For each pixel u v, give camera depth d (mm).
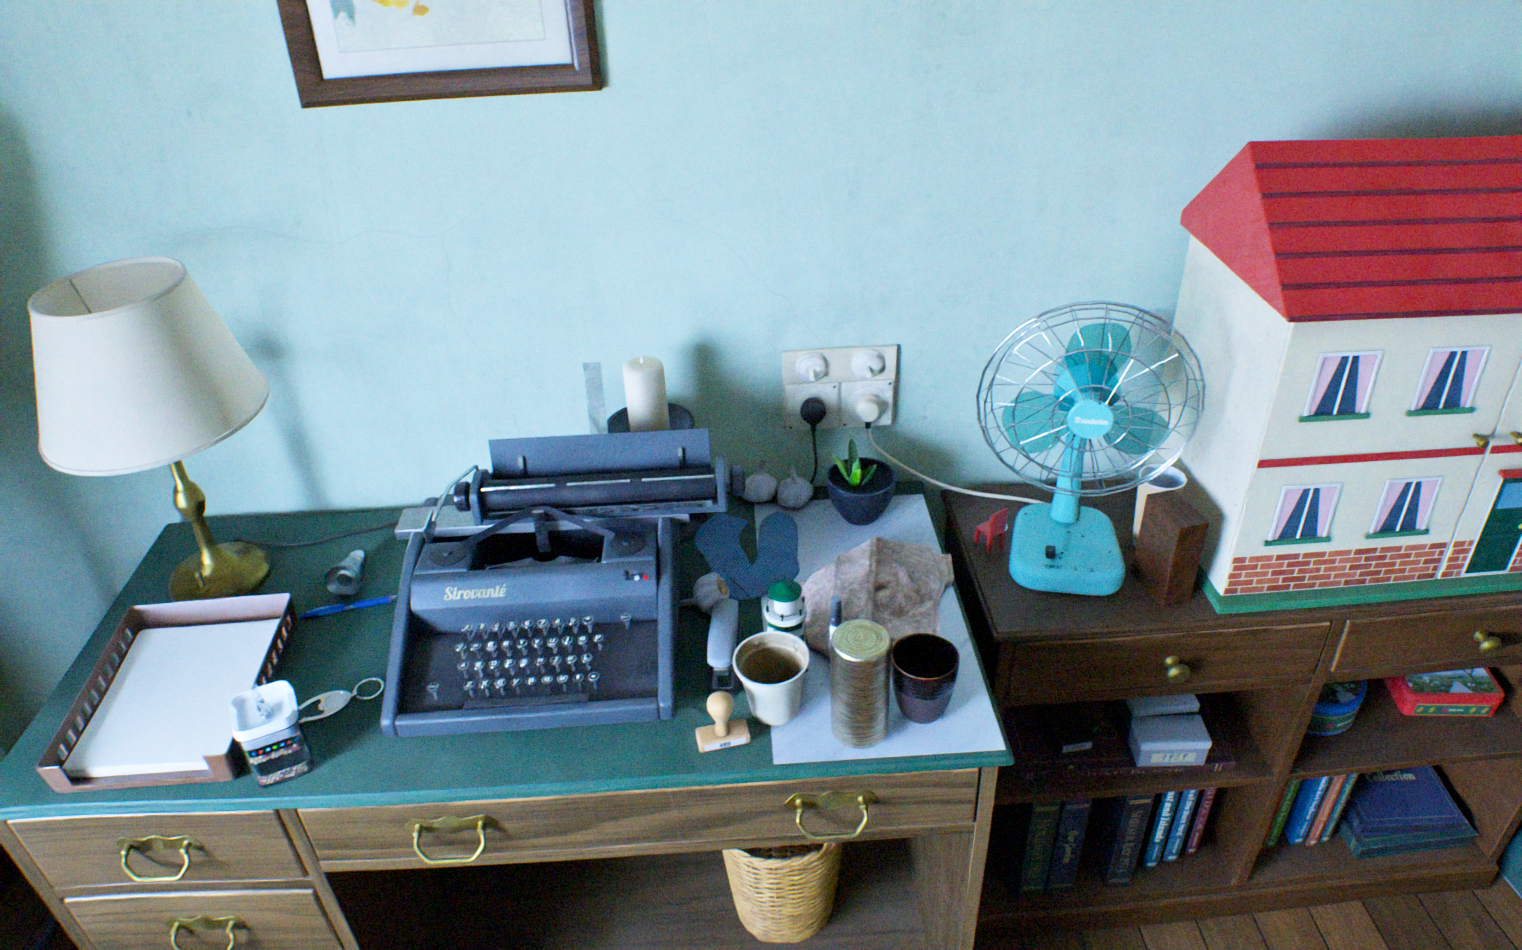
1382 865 1813
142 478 1657
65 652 1850
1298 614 1438
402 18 1302
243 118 1362
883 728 1228
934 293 1561
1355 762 1662
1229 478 1405
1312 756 1678
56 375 1229
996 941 1828
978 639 1576
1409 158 1257
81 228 1427
